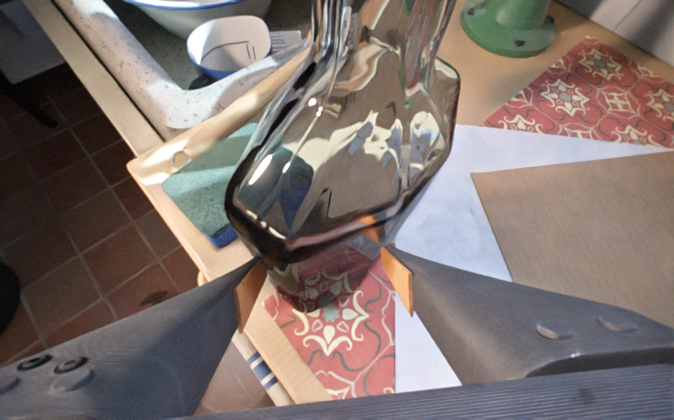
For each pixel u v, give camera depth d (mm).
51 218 1125
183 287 1051
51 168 1214
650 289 253
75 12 360
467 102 337
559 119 334
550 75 365
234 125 276
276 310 227
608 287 250
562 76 366
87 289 1027
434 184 284
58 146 1260
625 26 399
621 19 398
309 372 212
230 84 319
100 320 988
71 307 1000
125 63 322
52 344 950
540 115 334
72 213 1139
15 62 1137
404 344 222
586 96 353
